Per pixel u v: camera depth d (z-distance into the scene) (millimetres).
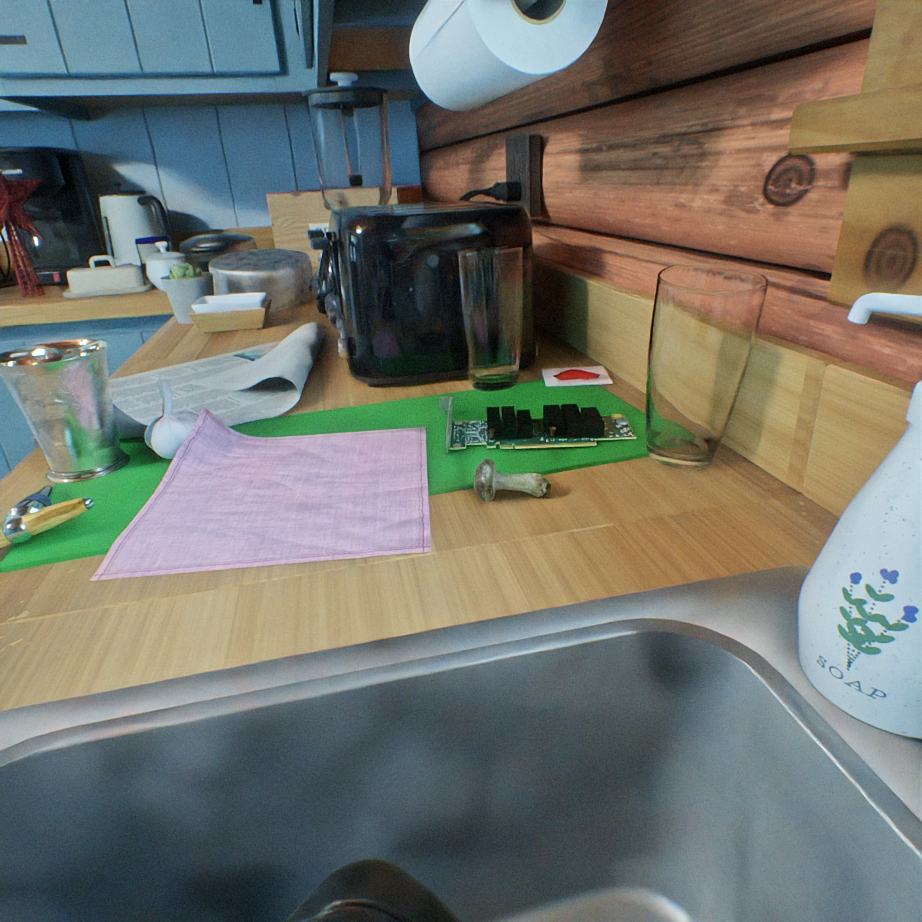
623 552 412
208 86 1383
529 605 367
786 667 309
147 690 315
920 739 269
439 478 516
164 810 310
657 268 702
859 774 254
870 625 257
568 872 389
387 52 1205
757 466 518
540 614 354
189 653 344
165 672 331
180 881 327
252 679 318
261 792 319
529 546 424
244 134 1941
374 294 705
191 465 550
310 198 1753
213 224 2018
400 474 523
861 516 263
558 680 336
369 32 1031
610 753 363
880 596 253
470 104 649
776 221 497
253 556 427
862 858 250
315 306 1267
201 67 1350
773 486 485
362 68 1368
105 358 541
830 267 472
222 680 319
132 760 297
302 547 434
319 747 317
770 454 496
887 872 239
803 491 466
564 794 366
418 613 365
